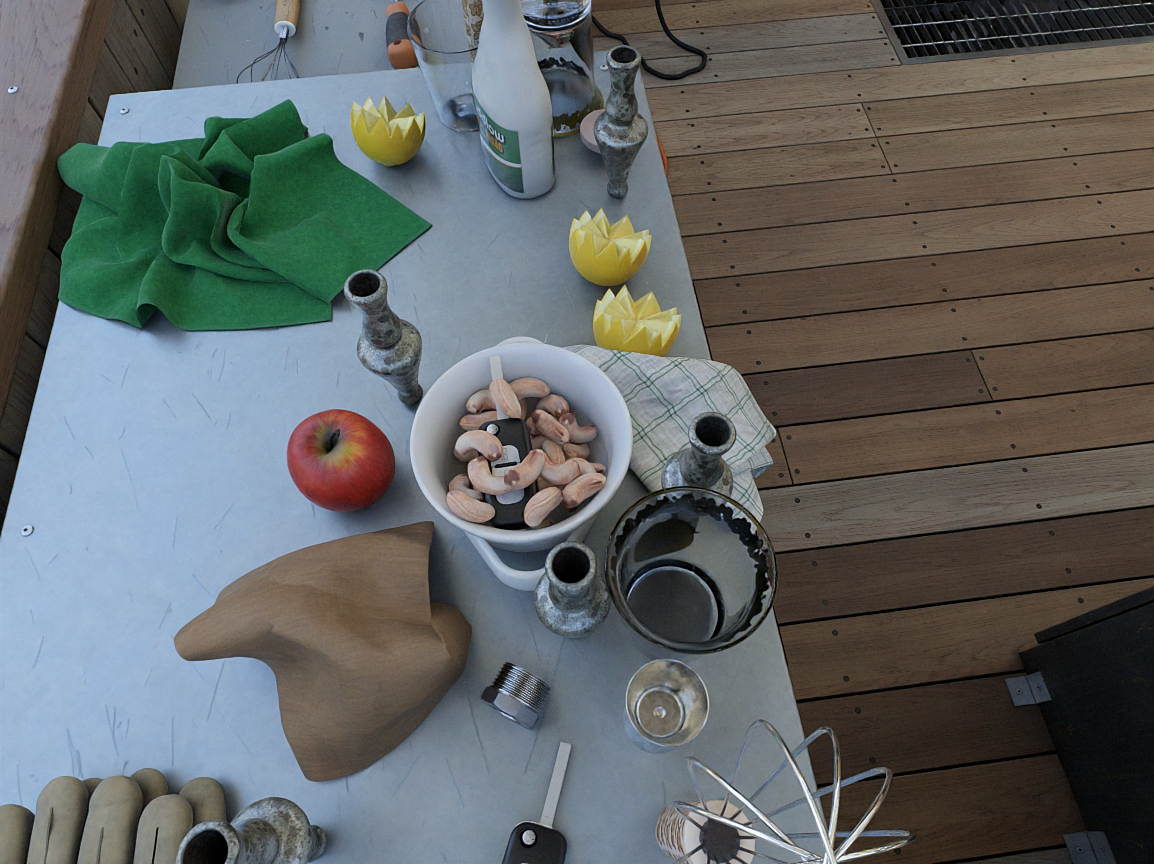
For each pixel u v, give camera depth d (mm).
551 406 482
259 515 498
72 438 526
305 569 410
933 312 1772
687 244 1876
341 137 664
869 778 1322
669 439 508
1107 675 1176
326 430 461
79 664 454
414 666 386
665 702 415
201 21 869
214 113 680
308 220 610
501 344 492
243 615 389
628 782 421
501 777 423
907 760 1321
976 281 1814
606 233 567
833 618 1453
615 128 557
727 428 383
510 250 602
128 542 490
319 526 494
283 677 434
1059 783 1302
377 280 432
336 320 571
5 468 570
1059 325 1752
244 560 483
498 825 412
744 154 2021
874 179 1974
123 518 497
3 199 605
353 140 662
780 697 442
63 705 443
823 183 1968
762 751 428
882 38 2247
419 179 640
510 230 612
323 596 398
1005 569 1480
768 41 2240
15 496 505
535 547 449
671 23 2284
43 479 511
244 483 509
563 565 365
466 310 575
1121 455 1594
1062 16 2286
